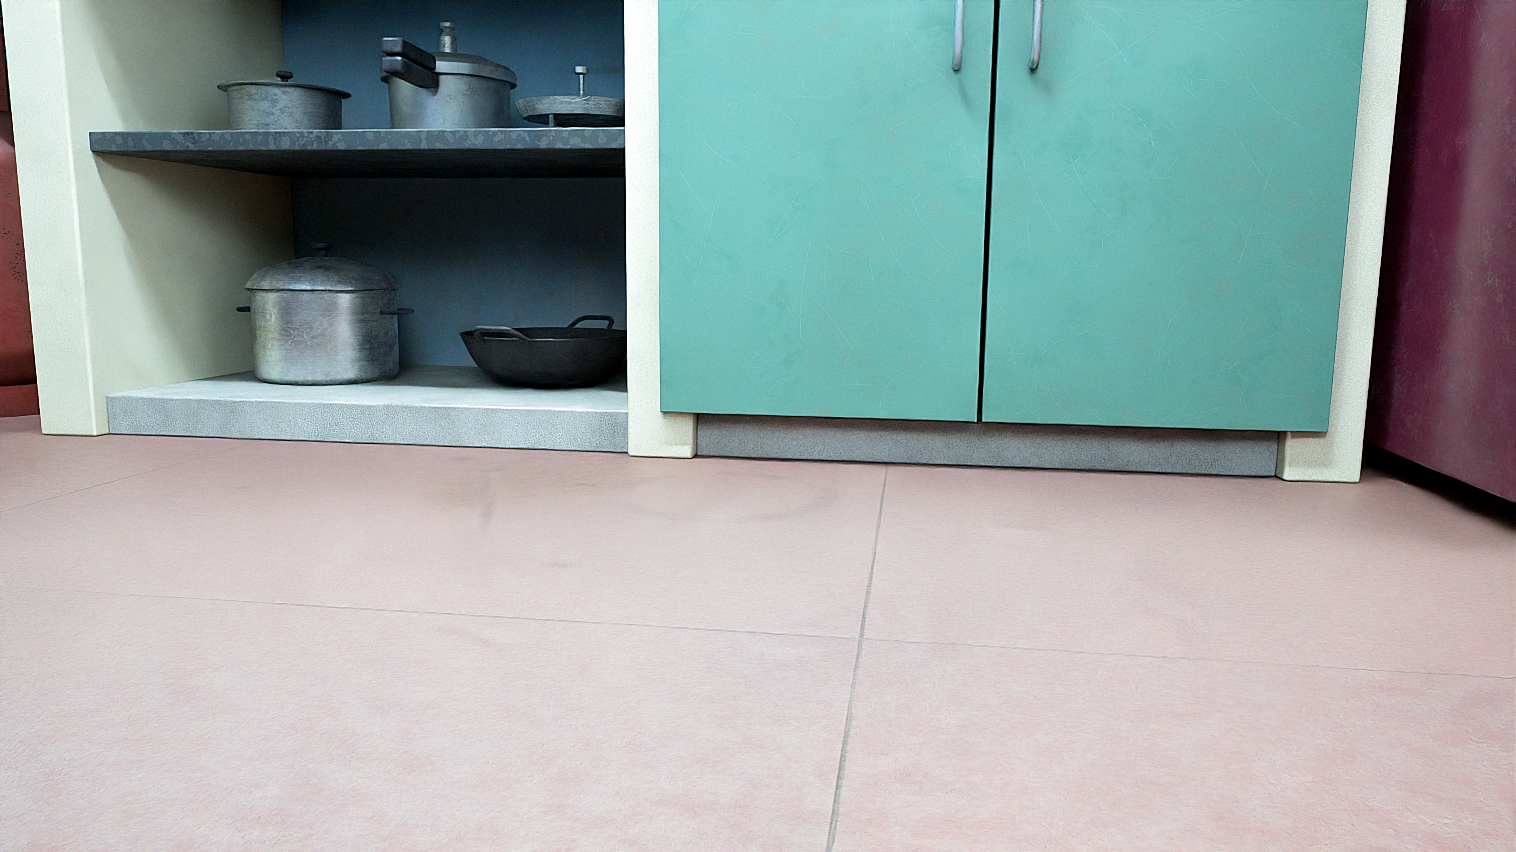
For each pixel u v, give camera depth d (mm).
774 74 1333
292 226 2049
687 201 1372
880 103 1319
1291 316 1288
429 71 1608
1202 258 1292
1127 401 1330
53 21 1483
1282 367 1298
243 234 1901
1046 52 1283
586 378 1696
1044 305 1327
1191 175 1280
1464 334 1165
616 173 1851
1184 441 1372
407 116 1673
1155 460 1381
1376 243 1281
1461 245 1178
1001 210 1318
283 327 1698
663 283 1393
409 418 1522
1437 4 1251
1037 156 1302
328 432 1544
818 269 1361
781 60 1329
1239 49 1252
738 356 1393
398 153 1526
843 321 1366
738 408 1404
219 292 1840
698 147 1360
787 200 1354
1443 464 1202
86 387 1561
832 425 1435
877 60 1312
